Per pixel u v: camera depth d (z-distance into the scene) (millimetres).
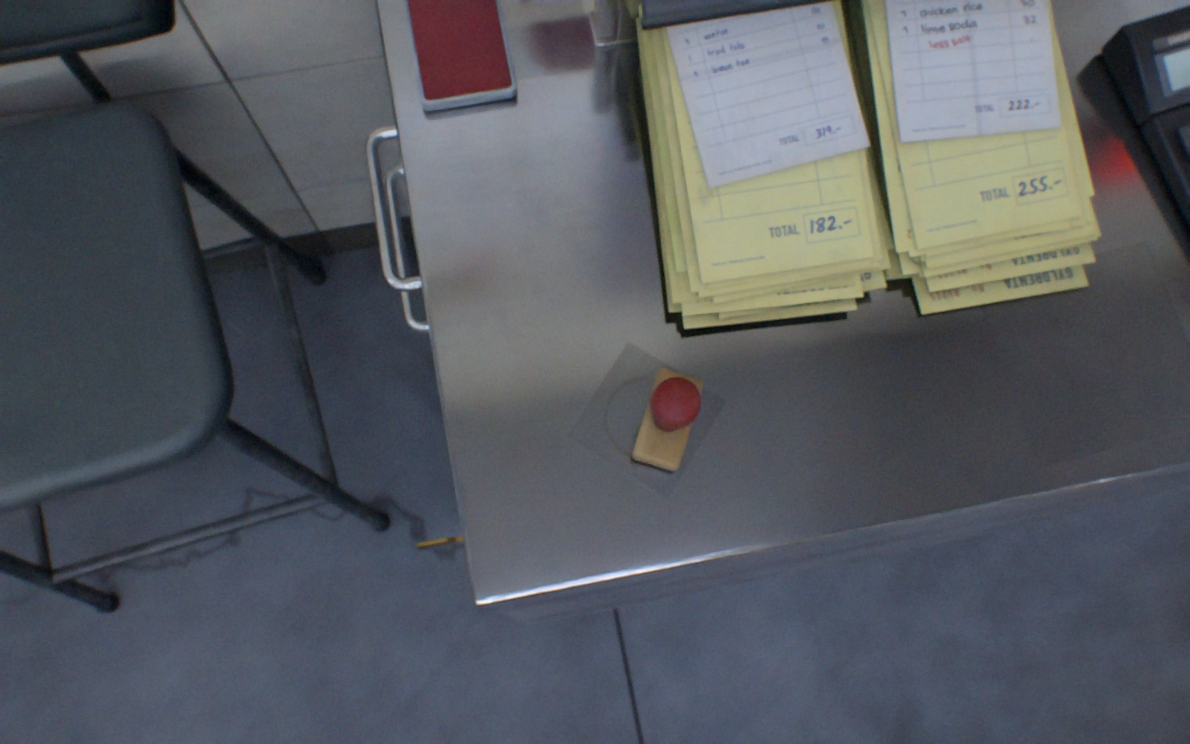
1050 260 675
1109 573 1638
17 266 993
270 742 1543
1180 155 692
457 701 1565
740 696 1578
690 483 649
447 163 696
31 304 984
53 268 993
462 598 1601
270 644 1577
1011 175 663
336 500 1385
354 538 1619
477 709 1563
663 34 645
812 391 666
